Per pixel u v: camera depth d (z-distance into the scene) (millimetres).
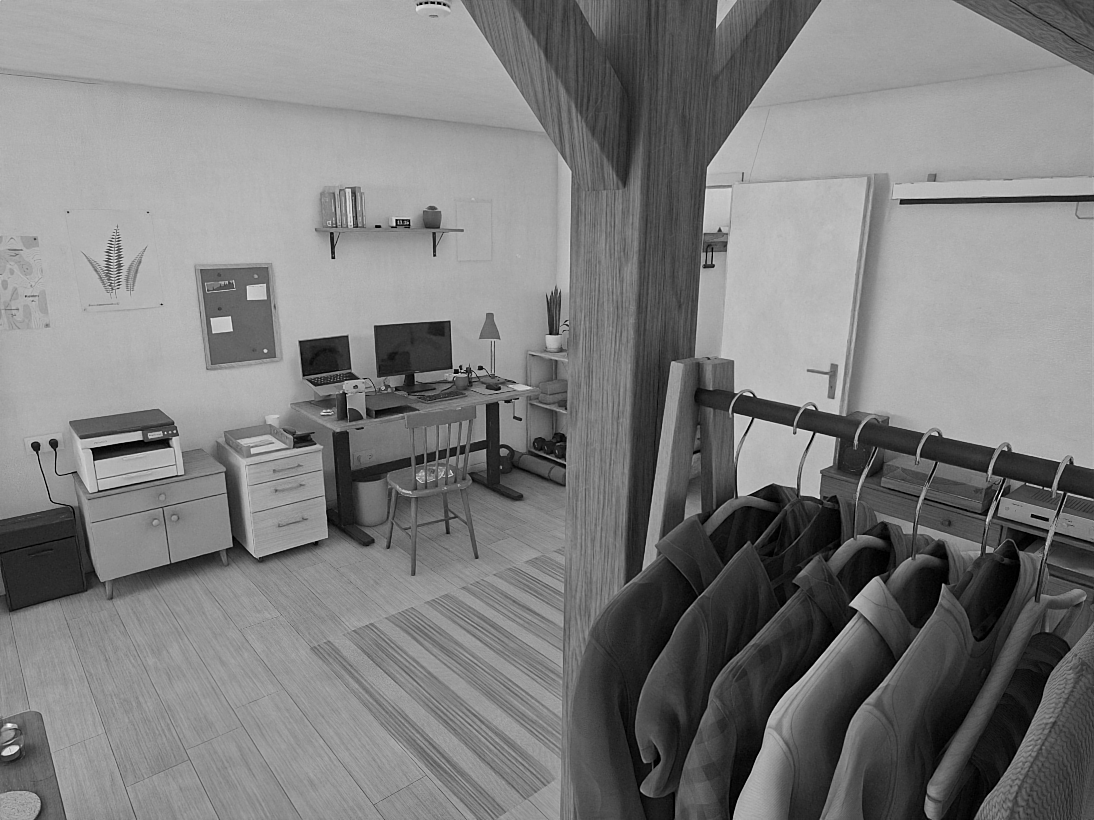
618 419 874
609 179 806
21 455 3358
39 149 3171
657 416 888
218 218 3711
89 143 3286
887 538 801
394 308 4487
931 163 3235
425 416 3448
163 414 3530
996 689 550
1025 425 3116
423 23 2294
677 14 769
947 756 514
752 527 902
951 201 3146
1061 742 473
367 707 2645
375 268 4347
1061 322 2955
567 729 1063
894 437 665
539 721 2571
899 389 3509
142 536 3379
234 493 3792
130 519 3329
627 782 738
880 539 758
